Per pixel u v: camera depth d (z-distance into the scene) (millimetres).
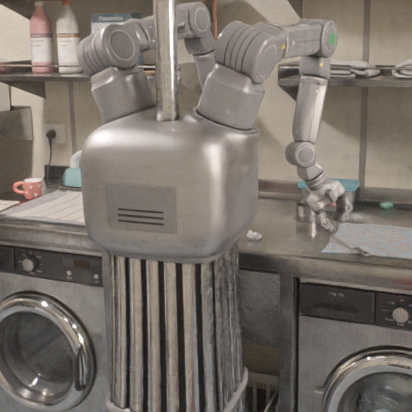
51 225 2158
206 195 1382
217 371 1553
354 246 1906
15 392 2355
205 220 1393
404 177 2328
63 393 2287
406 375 1836
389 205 2291
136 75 1561
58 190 2601
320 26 1686
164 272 1483
